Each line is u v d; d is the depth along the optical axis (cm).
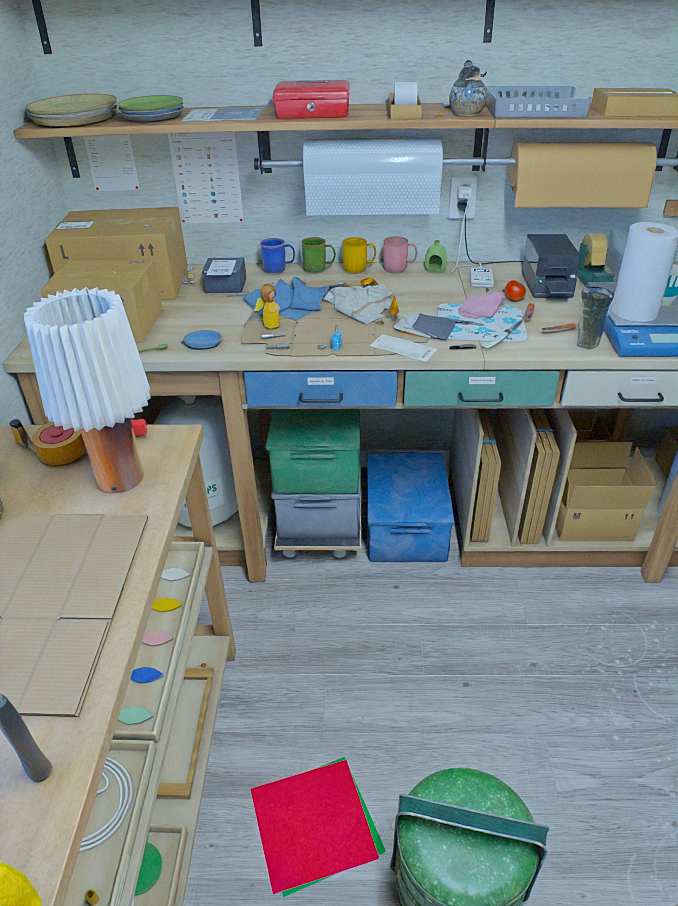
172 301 209.0
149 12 187.5
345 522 230.2
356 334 188.6
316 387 183.5
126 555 124.9
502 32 188.6
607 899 154.6
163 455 150.1
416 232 225.0
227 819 171.6
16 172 187.6
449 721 192.4
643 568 232.7
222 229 225.8
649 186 194.0
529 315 193.8
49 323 126.3
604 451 234.7
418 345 183.4
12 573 121.7
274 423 219.9
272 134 207.1
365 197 218.3
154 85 199.2
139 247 199.9
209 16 187.9
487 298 197.6
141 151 210.9
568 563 236.9
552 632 216.2
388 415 270.5
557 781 177.6
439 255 218.7
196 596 165.4
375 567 240.2
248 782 179.3
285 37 190.8
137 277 185.0
